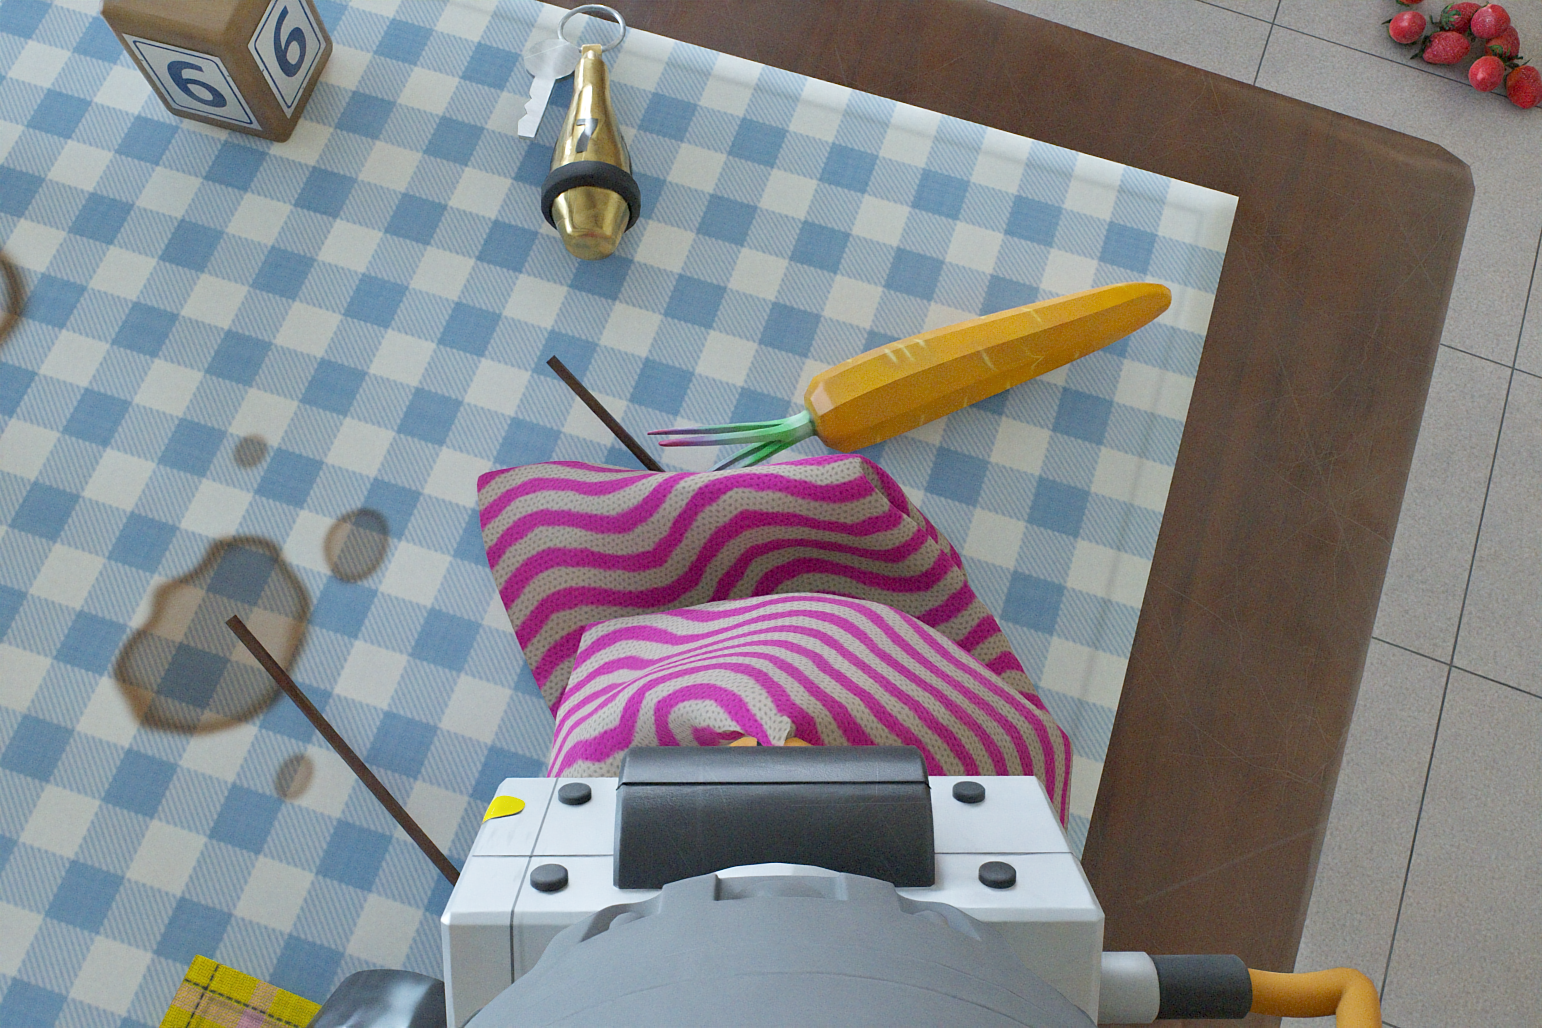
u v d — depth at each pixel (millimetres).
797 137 504
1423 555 1248
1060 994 153
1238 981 209
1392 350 480
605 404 465
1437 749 1186
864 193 497
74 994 396
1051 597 445
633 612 434
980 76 516
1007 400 469
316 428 459
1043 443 464
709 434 462
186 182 491
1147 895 413
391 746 423
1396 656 1214
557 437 460
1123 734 430
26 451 453
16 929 402
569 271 482
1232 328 482
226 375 465
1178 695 435
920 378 440
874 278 484
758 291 481
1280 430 468
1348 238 496
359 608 438
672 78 512
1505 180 1392
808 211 493
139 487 450
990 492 457
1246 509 458
